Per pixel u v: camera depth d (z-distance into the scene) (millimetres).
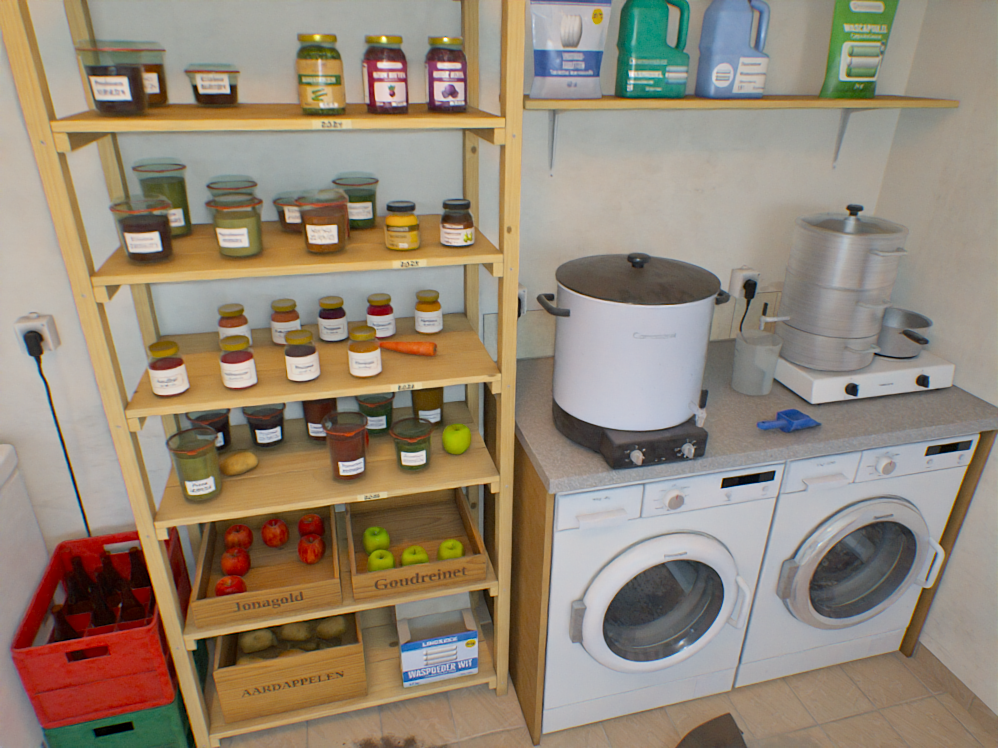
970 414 1790
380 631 2149
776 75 1893
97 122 1160
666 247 2035
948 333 1956
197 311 1764
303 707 1892
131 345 1758
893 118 2045
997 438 1842
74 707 1630
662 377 1462
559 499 1559
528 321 2015
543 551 1602
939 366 1885
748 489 1701
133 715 1683
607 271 1503
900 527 1894
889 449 1778
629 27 1579
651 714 1998
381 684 1970
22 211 1568
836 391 1815
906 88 2010
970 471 1909
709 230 2048
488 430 2059
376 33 1598
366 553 1929
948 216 1918
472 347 1707
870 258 1668
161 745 1752
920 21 1935
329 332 1698
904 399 1862
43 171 1170
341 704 1908
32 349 1629
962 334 1913
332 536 1871
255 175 1662
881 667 2165
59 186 1186
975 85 1802
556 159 1836
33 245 1603
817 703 2041
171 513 1538
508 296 1493
